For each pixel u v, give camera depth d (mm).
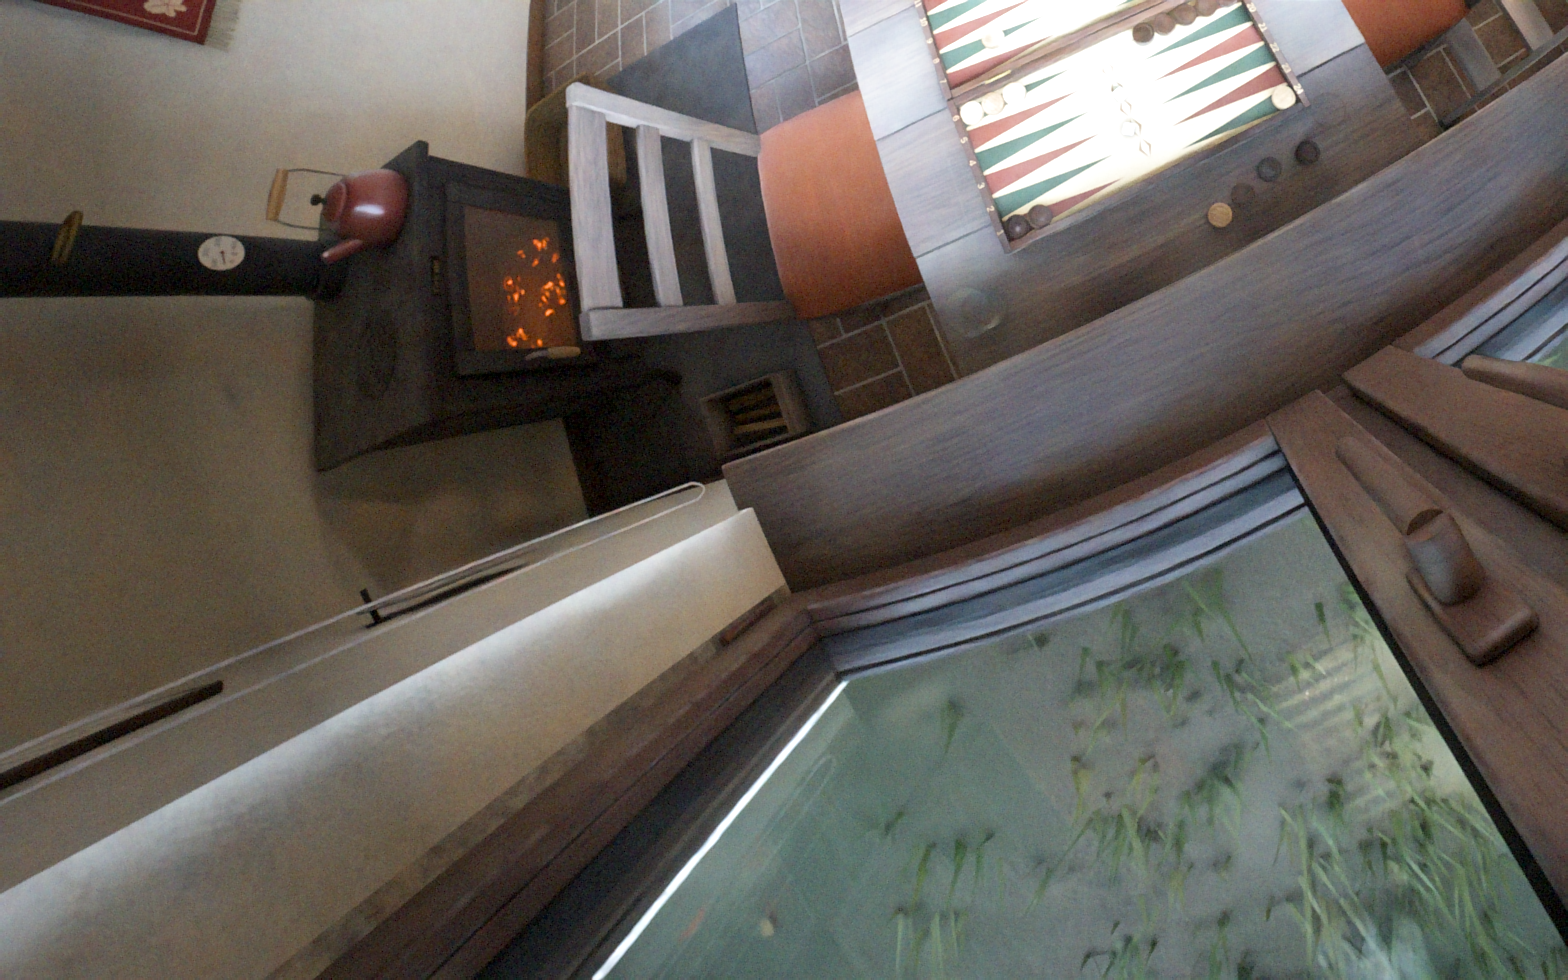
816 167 1018
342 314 509
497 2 1347
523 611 207
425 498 582
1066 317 733
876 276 956
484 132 1163
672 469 1105
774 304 880
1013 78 824
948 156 801
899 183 783
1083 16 875
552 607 212
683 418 1167
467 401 578
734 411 1192
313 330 484
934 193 781
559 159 1383
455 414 564
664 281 668
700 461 1129
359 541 428
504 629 174
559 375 811
